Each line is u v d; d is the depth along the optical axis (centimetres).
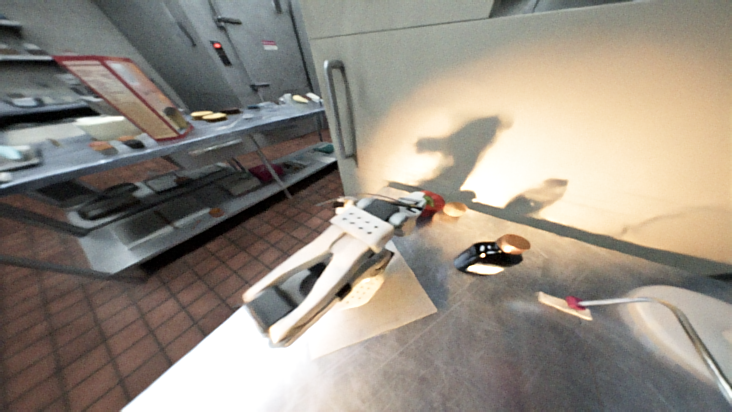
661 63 20.0
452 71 29.5
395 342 23.5
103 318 95.8
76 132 110.9
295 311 11.7
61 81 236.4
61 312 98.8
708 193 25.8
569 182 33.6
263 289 13.3
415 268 31.9
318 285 12.7
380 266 21.3
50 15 212.6
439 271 31.3
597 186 31.9
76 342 87.6
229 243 134.7
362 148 54.0
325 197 178.6
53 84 233.3
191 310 97.9
